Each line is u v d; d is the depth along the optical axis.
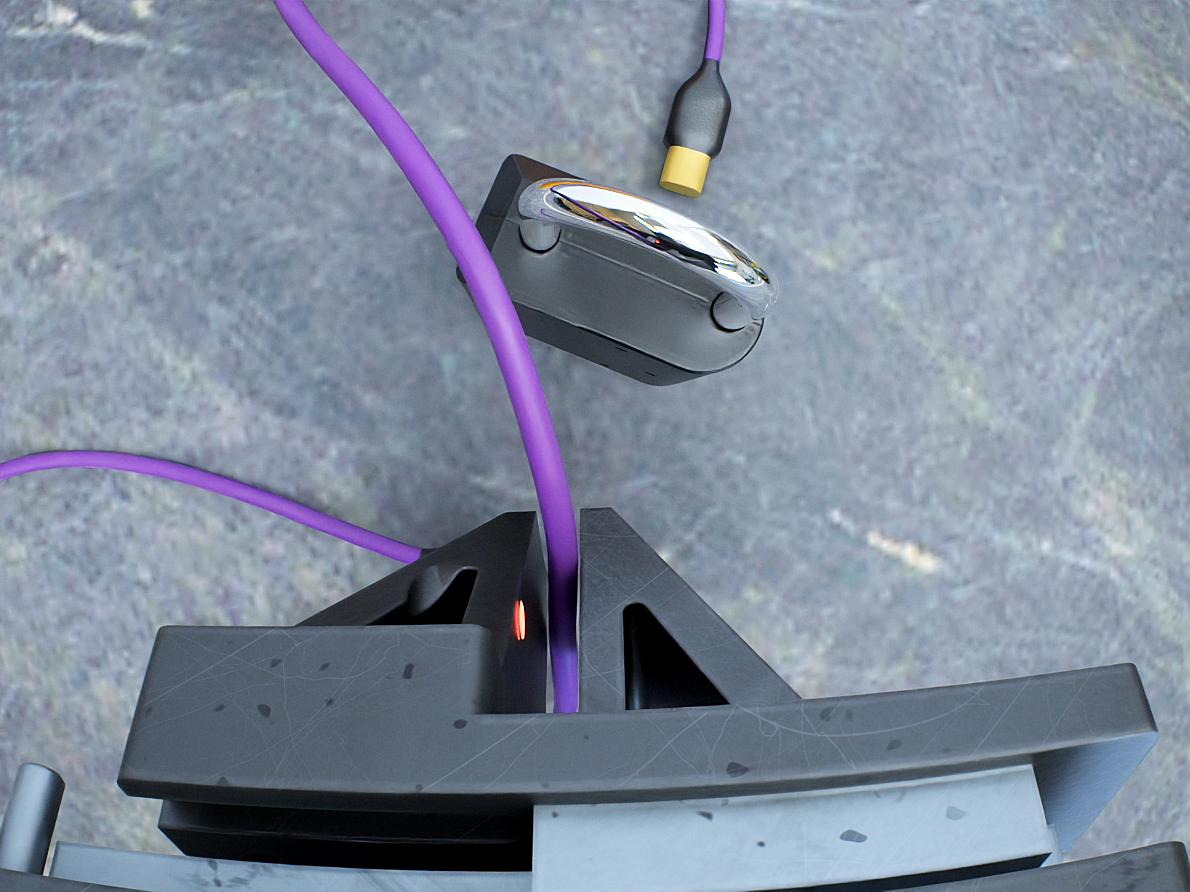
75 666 0.204
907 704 0.074
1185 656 0.217
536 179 0.151
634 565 0.120
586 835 0.071
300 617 0.206
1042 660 0.215
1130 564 0.215
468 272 0.109
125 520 0.204
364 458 0.206
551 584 0.124
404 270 0.206
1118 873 0.061
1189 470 0.216
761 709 0.075
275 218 0.204
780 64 0.209
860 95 0.210
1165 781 0.217
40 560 0.203
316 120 0.204
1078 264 0.213
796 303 0.210
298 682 0.079
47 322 0.202
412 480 0.207
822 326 0.210
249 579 0.205
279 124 0.204
